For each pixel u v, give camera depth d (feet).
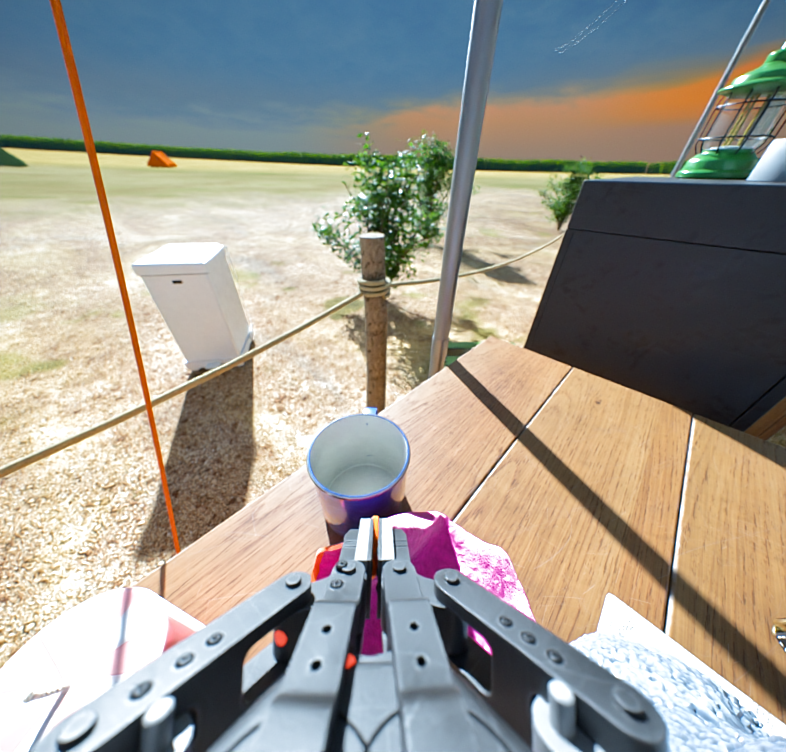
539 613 0.742
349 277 10.703
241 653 0.246
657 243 1.467
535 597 0.769
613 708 0.200
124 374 5.574
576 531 0.910
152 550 3.102
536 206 32.015
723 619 0.749
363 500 0.708
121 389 5.215
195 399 5.040
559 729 0.204
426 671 0.204
